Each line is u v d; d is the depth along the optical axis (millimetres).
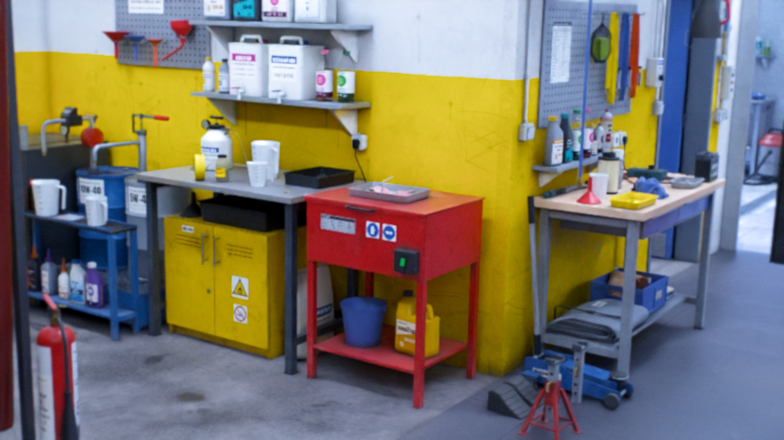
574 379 4459
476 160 4844
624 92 5549
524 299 5062
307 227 4737
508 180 4761
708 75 7111
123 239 5944
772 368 5178
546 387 4243
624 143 5750
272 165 5191
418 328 4469
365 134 5199
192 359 5121
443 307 5090
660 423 4442
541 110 4899
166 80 5975
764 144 11104
